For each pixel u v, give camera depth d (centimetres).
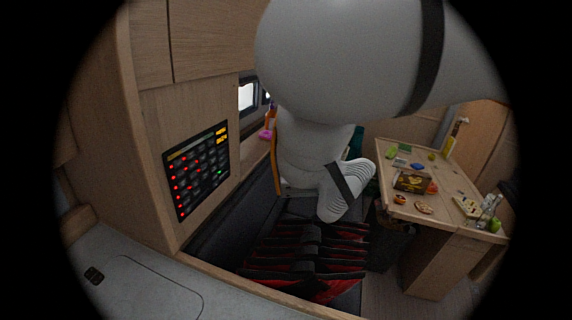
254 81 152.3
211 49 43.7
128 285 41.3
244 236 79.9
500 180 209.1
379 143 179.4
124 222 48.4
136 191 38.9
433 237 119.9
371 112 9.2
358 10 5.7
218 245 61.9
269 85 8.9
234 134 68.1
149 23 27.8
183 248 55.6
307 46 6.7
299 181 22.5
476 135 221.7
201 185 56.6
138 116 30.4
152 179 36.5
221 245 63.7
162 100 37.2
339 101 8.4
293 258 47.5
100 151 36.7
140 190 38.2
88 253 45.4
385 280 144.5
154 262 47.4
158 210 39.7
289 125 15.6
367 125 232.4
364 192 231.5
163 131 39.5
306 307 41.1
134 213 43.9
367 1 5.6
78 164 43.2
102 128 33.0
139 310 37.3
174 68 35.7
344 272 49.9
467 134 235.4
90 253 45.5
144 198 39.1
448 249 106.8
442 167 152.4
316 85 7.7
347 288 53.5
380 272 147.2
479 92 7.7
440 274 117.2
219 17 42.8
